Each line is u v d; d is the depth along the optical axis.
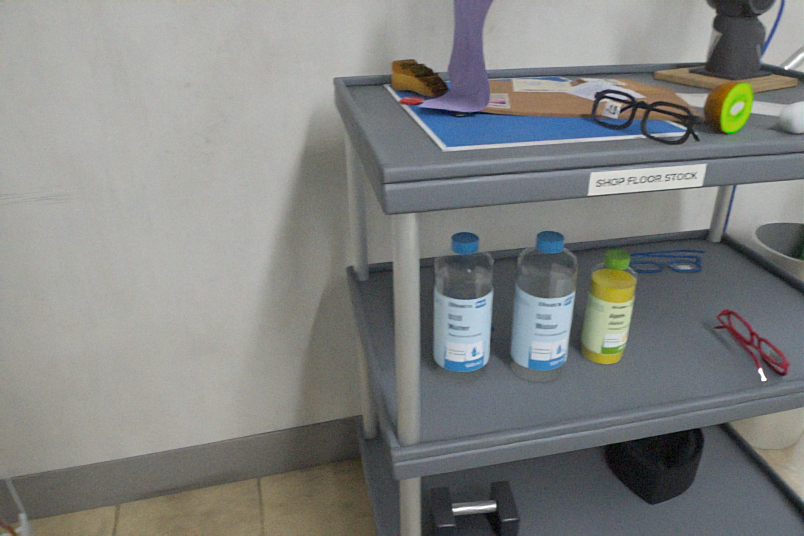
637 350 0.828
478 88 0.730
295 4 0.952
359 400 1.345
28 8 0.854
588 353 0.806
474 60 0.751
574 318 0.905
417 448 0.651
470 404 0.735
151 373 1.178
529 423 0.702
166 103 0.966
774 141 0.561
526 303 0.725
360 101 0.801
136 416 1.212
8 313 1.048
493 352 0.831
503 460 0.681
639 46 1.142
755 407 0.730
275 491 1.324
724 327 0.840
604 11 1.092
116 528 1.233
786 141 0.563
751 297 0.949
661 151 0.540
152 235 1.057
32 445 1.178
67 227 1.010
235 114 1.003
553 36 1.088
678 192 1.324
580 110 0.708
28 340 1.080
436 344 0.765
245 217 1.088
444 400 0.743
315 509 1.278
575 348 0.835
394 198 0.510
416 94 0.825
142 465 1.260
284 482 1.347
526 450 0.681
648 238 1.130
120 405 1.191
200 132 1.001
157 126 0.978
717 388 0.750
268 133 1.032
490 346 0.844
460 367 0.755
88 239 1.029
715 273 1.024
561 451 0.694
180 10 0.911
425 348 0.843
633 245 1.129
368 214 1.150
